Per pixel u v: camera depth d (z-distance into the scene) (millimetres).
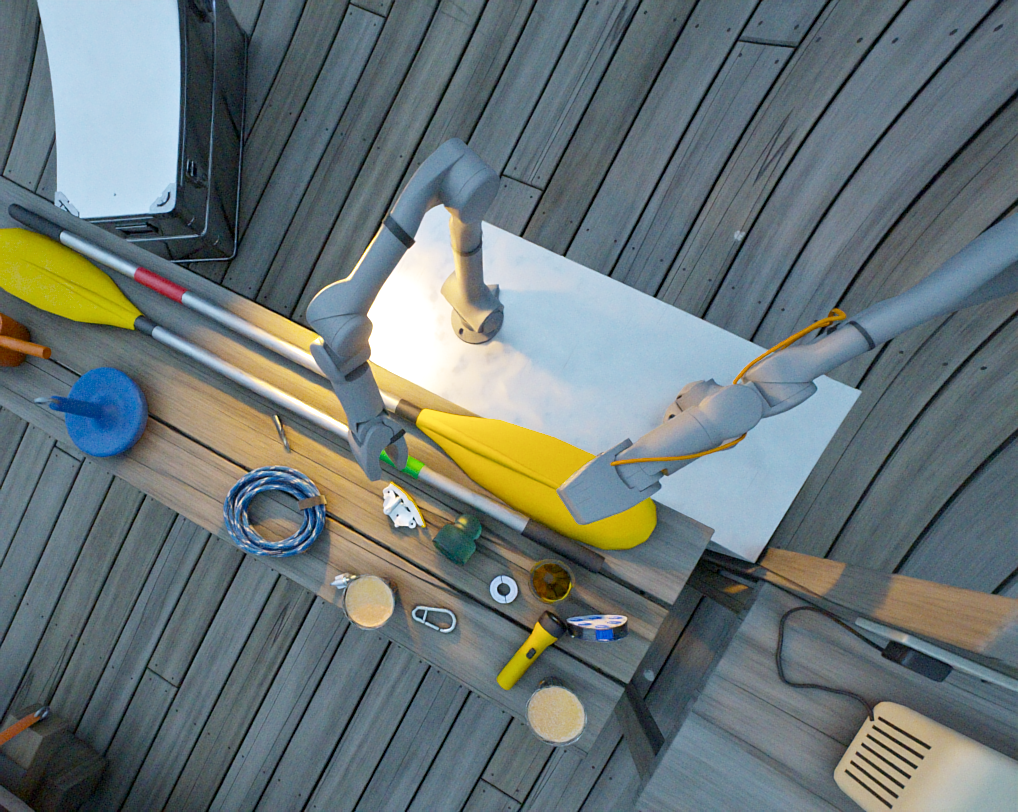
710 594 1223
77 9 1608
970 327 1439
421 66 1754
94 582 1984
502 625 1020
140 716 1935
